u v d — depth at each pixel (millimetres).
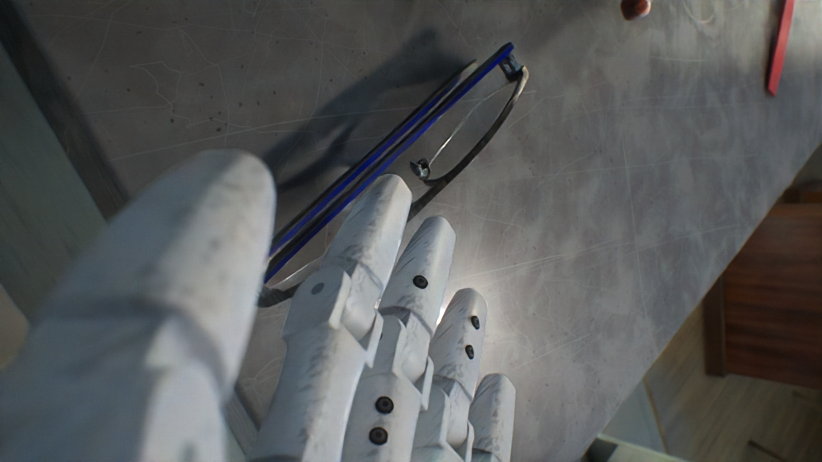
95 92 174
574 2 309
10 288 734
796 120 488
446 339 152
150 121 184
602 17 324
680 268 378
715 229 405
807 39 500
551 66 298
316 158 219
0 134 270
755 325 2171
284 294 180
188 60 191
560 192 304
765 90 451
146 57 183
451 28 258
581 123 314
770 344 2141
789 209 2210
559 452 307
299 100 215
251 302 51
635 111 344
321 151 220
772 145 460
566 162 307
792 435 2868
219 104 197
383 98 237
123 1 179
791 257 2052
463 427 142
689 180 383
